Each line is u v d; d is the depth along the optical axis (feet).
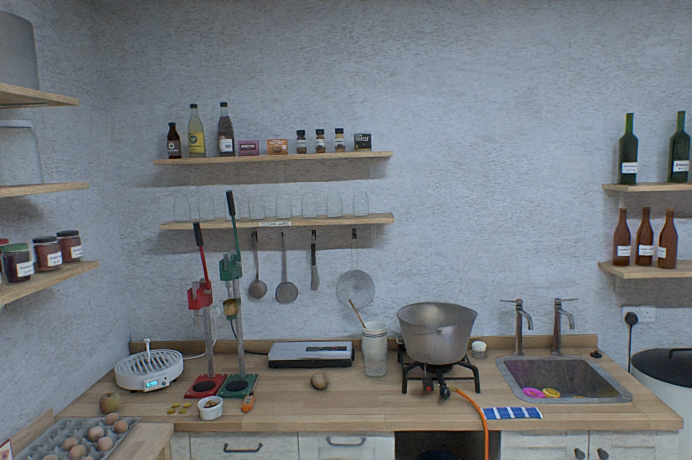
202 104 6.995
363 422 5.363
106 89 7.035
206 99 6.980
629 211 6.906
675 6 6.461
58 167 5.949
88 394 6.245
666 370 6.147
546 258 7.073
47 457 4.573
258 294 7.216
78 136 6.380
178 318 7.522
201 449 5.593
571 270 7.080
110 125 7.113
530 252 7.072
